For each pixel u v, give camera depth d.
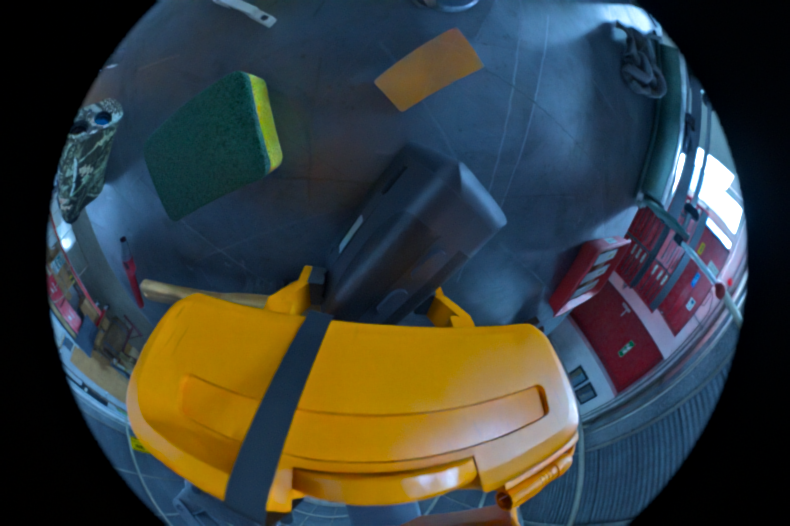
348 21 0.059
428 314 0.124
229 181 0.080
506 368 0.070
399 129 0.114
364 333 0.074
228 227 0.124
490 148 0.133
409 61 0.075
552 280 0.300
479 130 0.122
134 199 0.066
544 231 0.208
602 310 1.821
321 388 0.051
